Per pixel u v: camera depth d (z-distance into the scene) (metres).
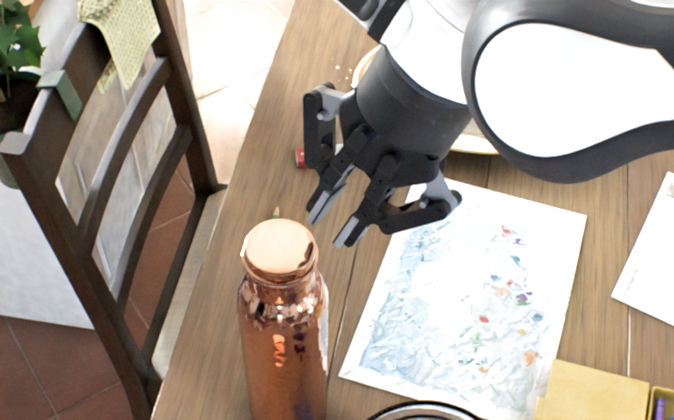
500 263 1.054
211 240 1.067
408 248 1.064
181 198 2.097
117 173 1.197
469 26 0.445
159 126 2.085
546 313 1.011
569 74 0.398
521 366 0.969
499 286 1.034
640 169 1.151
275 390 0.824
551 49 0.400
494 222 1.091
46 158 0.998
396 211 0.672
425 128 0.586
